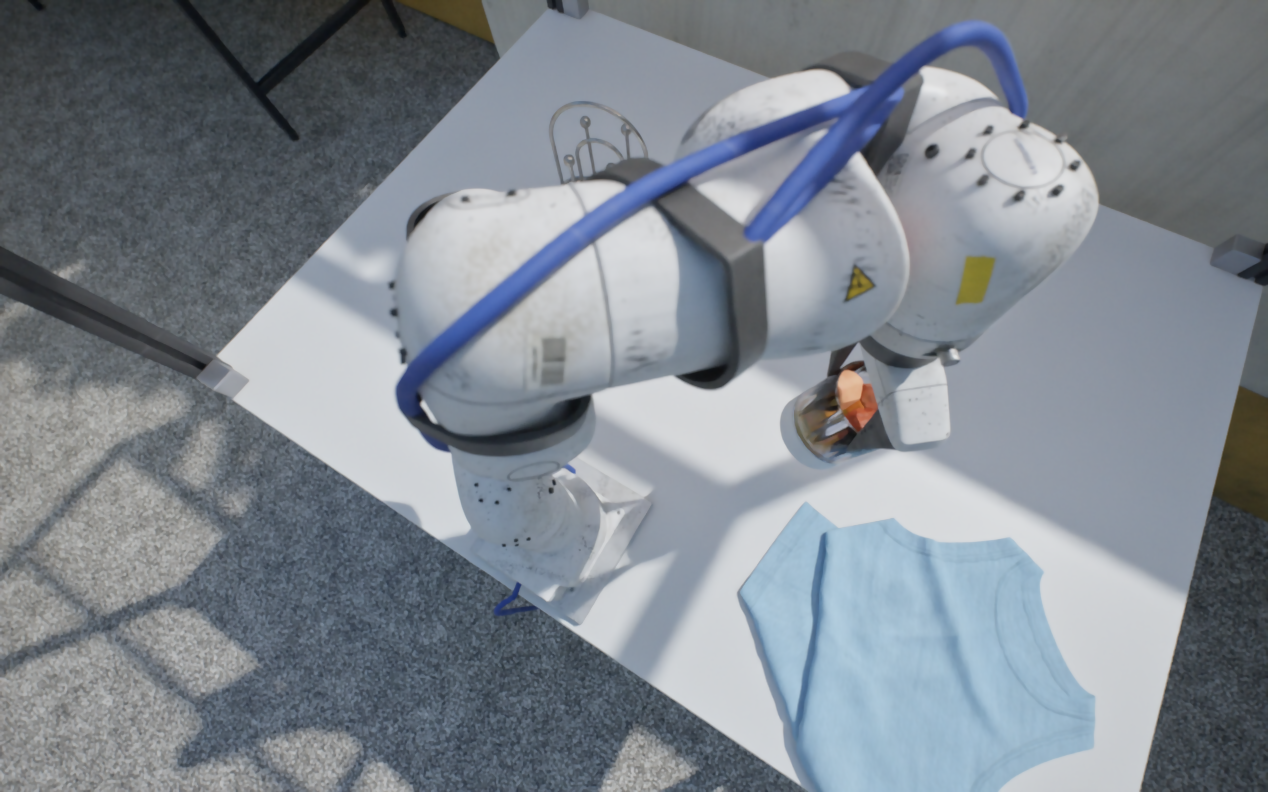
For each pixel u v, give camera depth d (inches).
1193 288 30.43
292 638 57.56
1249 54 29.33
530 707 54.47
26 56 92.24
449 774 52.64
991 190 7.93
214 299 73.28
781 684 23.61
